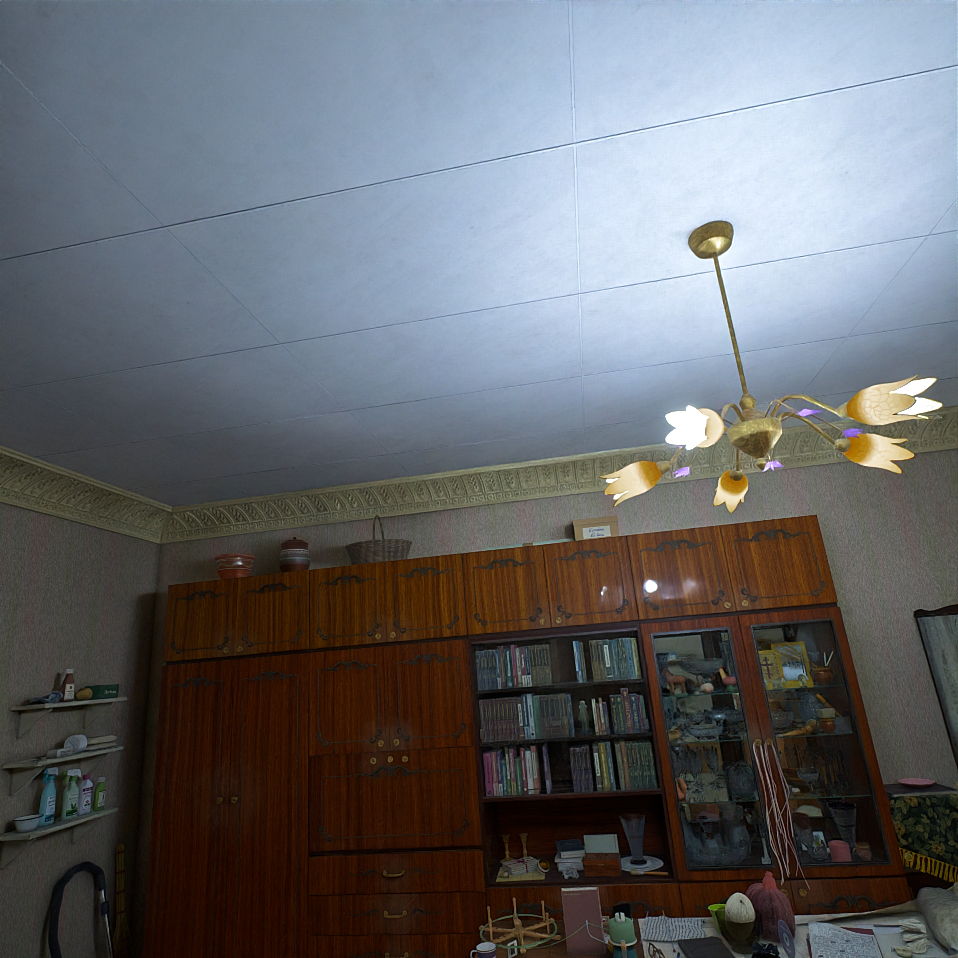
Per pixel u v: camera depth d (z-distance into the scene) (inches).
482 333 86.43
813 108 54.14
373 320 81.11
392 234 65.50
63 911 124.56
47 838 123.07
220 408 103.13
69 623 134.76
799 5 45.26
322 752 127.38
